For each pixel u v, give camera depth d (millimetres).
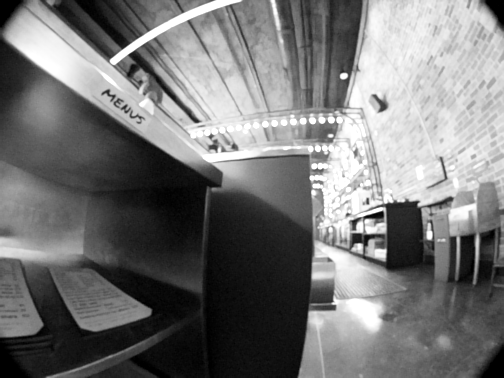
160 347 246
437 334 337
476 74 482
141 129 139
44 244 255
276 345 245
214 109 6782
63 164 195
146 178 276
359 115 4555
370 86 3339
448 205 1270
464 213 732
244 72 4862
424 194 1909
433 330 386
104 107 97
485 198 596
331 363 467
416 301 790
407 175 2414
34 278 118
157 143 163
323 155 10624
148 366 234
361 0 1904
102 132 124
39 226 249
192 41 3579
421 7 687
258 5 2596
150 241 318
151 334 144
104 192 414
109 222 374
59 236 315
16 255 130
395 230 2066
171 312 219
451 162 1257
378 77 2805
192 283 271
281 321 259
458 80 786
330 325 834
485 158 672
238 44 3798
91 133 122
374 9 1730
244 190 347
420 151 1947
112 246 350
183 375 214
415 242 1897
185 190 324
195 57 4165
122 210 367
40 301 84
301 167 328
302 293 266
